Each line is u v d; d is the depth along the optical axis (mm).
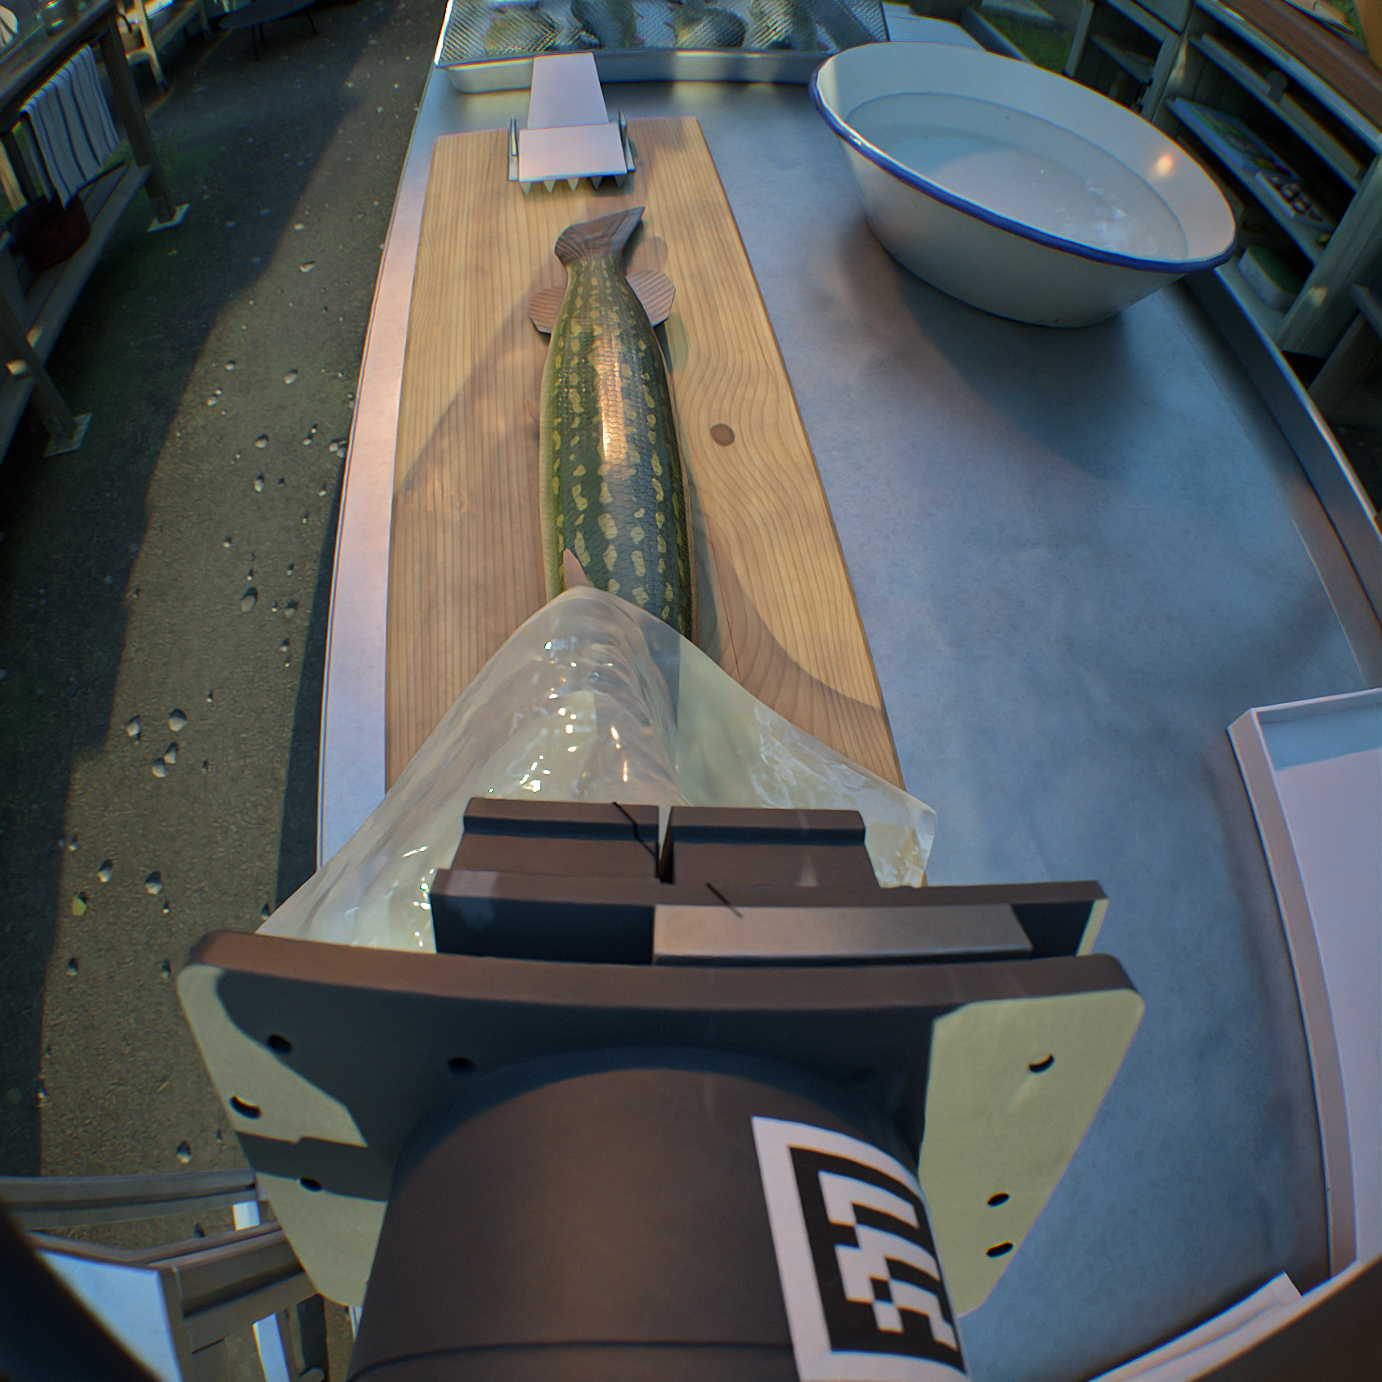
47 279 1520
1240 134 1820
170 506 1479
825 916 91
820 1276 57
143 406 1603
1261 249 1832
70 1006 1058
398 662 361
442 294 471
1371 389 1646
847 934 88
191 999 77
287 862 1196
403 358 477
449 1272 58
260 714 1298
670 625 330
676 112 634
